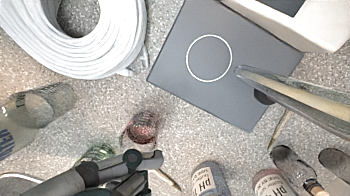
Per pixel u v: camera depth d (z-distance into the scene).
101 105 0.326
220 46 0.285
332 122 0.172
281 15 0.232
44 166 0.355
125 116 0.332
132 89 0.319
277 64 0.294
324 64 0.316
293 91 0.082
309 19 0.229
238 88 0.303
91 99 0.322
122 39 0.244
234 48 0.286
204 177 0.319
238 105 0.311
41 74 0.309
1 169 0.353
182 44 0.282
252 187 0.380
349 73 0.322
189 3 0.268
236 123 0.320
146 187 0.179
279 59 0.292
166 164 0.361
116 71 0.282
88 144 0.345
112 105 0.326
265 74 0.298
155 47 0.302
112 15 0.236
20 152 0.345
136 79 0.315
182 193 0.380
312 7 0.225
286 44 0.287
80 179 0.136
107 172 0.149
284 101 0.243
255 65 0.294
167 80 0.297
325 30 0.233
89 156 0.297
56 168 0.357
